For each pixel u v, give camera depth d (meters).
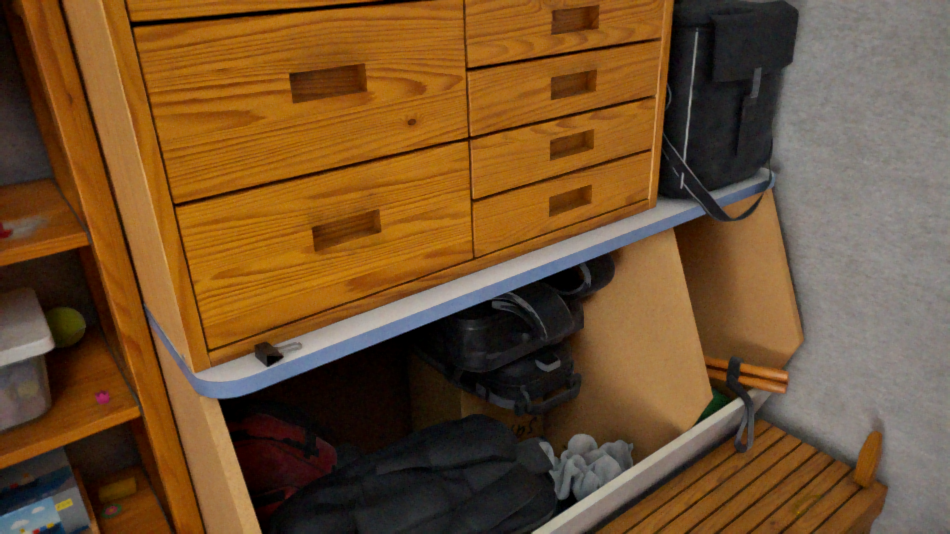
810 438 1.514
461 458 1.122
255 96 0.716
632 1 1.005
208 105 0.690
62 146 0.823
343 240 0.848
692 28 1.089
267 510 1.247
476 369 1.226
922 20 1.117
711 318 1.577
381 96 0.805
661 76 1.097
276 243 0.785
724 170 1.234
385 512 1.048
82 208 0.843
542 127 0.978
